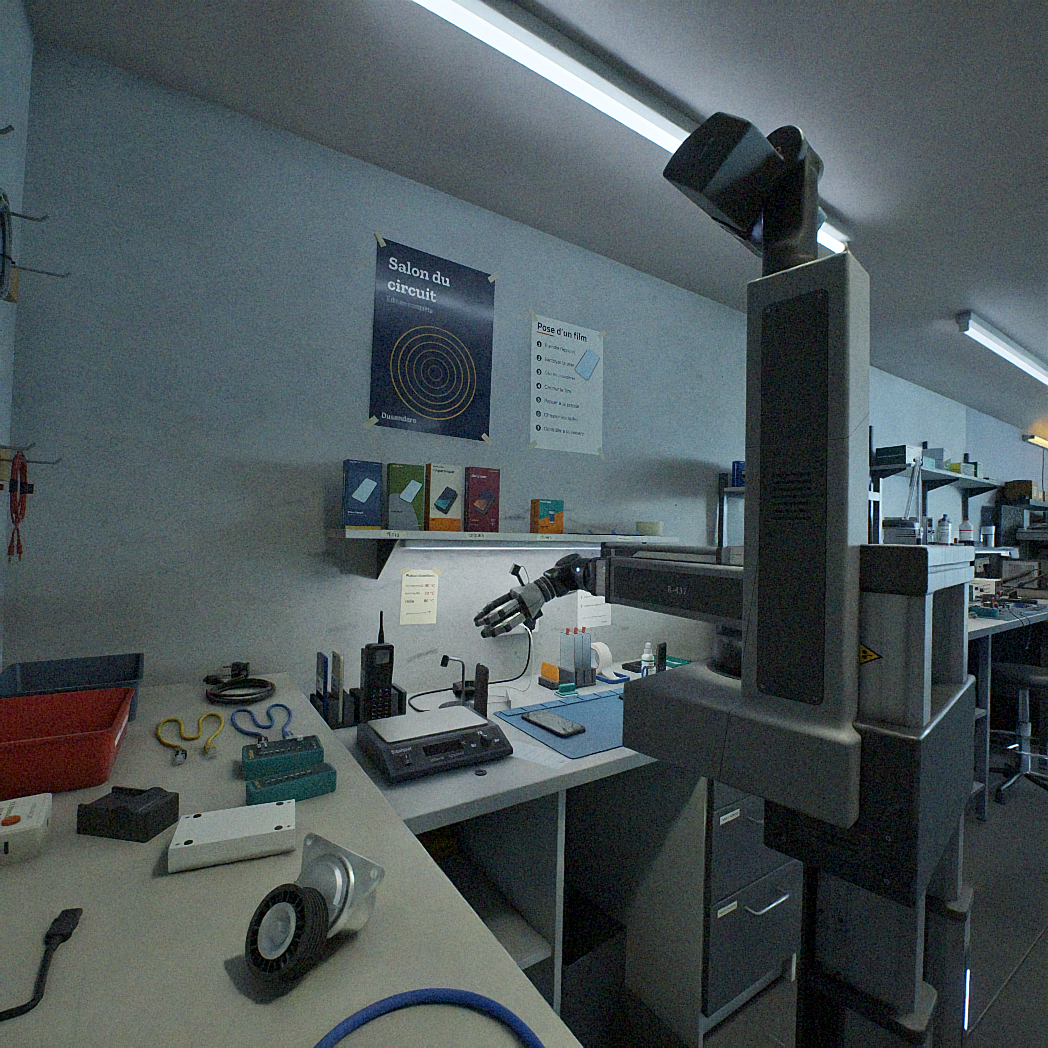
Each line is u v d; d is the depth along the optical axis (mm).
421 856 553
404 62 1078
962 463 3130
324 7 962
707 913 1243
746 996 1399
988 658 2336
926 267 1833
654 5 946
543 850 1053
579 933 1431
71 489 1055
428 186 1476
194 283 1171
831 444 557
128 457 1107
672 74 1091
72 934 429
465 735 1041
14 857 516
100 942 422
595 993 1235
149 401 1127
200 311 1178
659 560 994
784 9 944
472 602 1550
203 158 1179
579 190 1479
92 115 1070
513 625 1195
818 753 548
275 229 1262
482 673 1247
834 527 553
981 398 3471
